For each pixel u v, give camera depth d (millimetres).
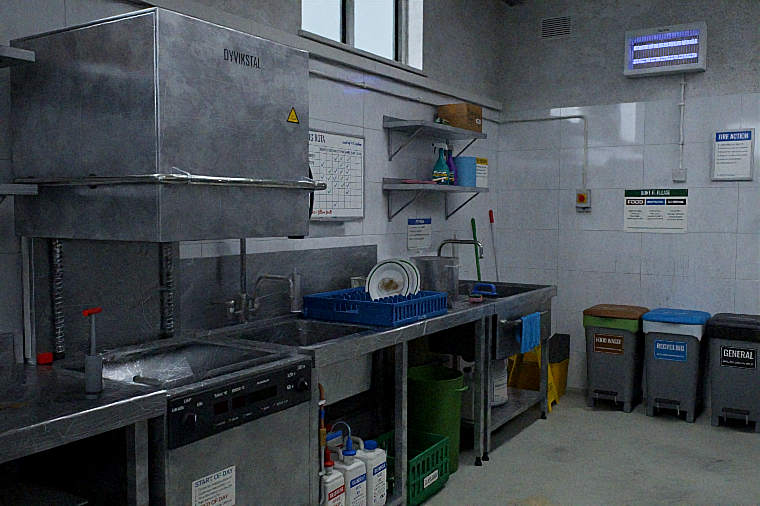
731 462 3778
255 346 2569
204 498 2024
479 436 3694
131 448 1859
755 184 4543
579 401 4971
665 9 4789
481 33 5179
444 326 3214
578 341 5226
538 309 4270
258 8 3200
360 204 3914
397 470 3033
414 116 4400
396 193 4254
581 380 5229
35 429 1570
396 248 4277
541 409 4541
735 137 4580
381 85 4071
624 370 4657
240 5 3104
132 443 1855
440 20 4646
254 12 3179
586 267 5166
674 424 4446
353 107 3846
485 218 5349
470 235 5139
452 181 4479
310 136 3521
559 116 5197
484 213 5330
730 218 4632
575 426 4396
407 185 4024
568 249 5233
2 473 1966
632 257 4985
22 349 2320
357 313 3103
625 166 4979
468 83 5029
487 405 3759
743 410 4245
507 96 5438
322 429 2530
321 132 3593
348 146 3797
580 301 5203
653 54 4726
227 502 2103
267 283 3280
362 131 3926
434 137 4627
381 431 4059
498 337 3771
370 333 2848
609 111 5021
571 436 4202
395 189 4115
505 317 3842
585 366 5207
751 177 4539
